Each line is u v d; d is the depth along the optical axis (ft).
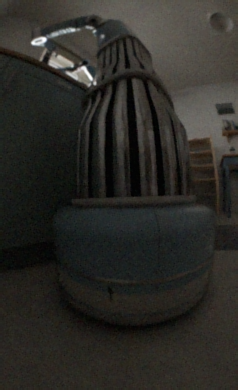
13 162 1.260
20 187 1.339
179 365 0.287
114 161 0.849
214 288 0.912
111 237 0.639
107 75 1.029
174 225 0.641
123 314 0.612
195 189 7.050
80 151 1.022
